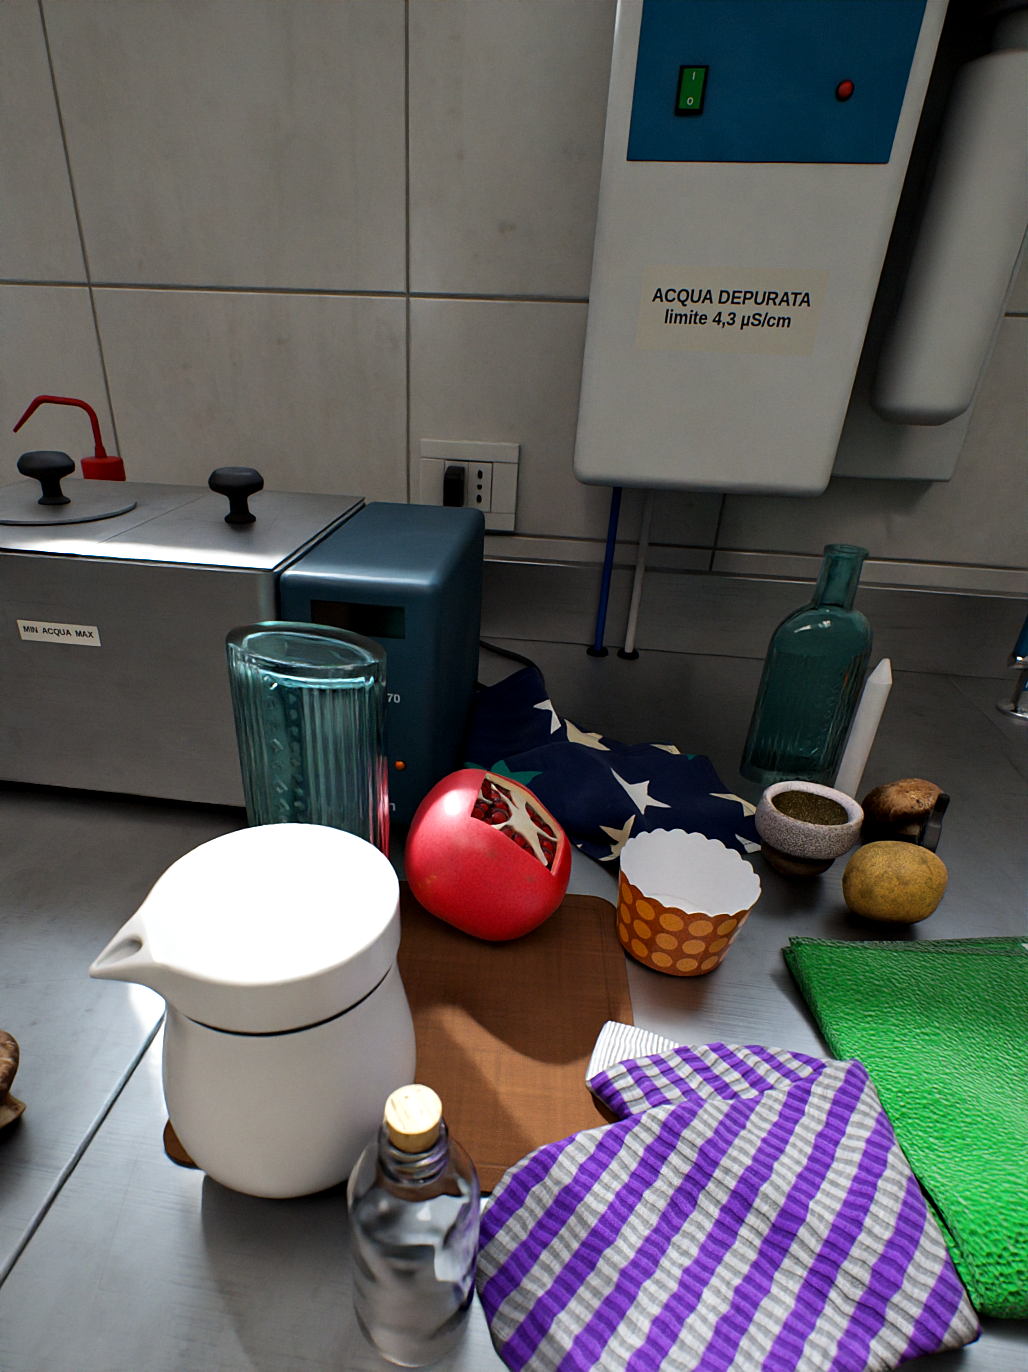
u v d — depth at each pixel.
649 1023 0.372
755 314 0.531
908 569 0.736
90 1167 0.302
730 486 0.587
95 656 0.462
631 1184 0.295
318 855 0.281
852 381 0.545
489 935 0.392
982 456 0.682
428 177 0.645
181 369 0.748
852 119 0.475
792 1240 0.276
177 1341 0.252
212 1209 0.289
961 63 0.543
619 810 0.476
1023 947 0.411
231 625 0.439
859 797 0.556
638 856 0.430
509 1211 0.287
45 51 0.643
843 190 0.493
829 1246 0.271
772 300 0.526
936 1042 0.354
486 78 0.609
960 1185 0.289
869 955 0.396
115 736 0.488
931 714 0.680
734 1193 0.288
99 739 0.491
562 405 0.713
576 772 0.520
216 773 0.490
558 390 0.707
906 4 0.448
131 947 0.247
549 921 0.429
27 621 0.457
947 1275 0.260
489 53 0.601
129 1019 0.364
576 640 0.798
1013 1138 0.305
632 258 0.527
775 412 0.558
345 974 0.239
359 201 0.660
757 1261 0.274
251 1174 0.262
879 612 0.740
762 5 0.457
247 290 0.706
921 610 0.733
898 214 0.588
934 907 0.419
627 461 0.589
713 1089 0.331
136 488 0.590
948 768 0.597
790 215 0.503
